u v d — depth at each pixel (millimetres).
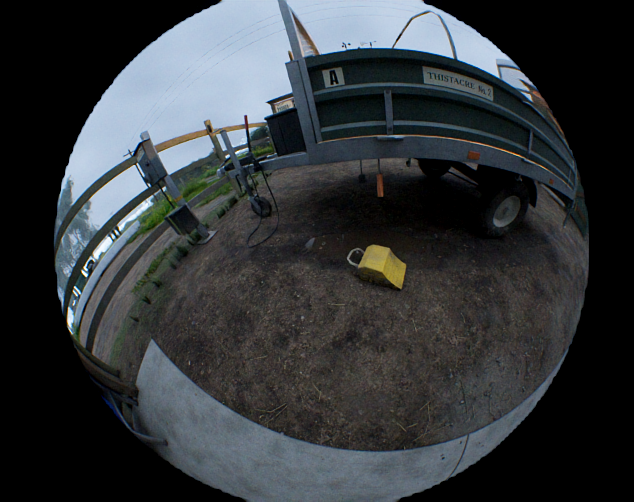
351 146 442
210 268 915
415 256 669
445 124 308
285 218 1185
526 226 553
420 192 1118
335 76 285
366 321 507
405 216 912
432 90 238
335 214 1079
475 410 148
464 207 865
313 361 434
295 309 598
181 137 980
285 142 775
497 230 549
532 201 336
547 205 578
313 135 433
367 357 412
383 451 163
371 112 354
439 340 381
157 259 1232
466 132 290
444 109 275
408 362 365
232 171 1103
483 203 517
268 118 664
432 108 288
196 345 506
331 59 236
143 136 474
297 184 1782
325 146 457
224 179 1714
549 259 307
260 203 1140
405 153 417
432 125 323
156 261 1165
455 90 209
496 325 318
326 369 408
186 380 364
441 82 211
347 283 645
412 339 415
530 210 638
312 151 477
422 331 423
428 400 253
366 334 471
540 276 305
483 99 178
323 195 1370
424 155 403
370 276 595
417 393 282
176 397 287
